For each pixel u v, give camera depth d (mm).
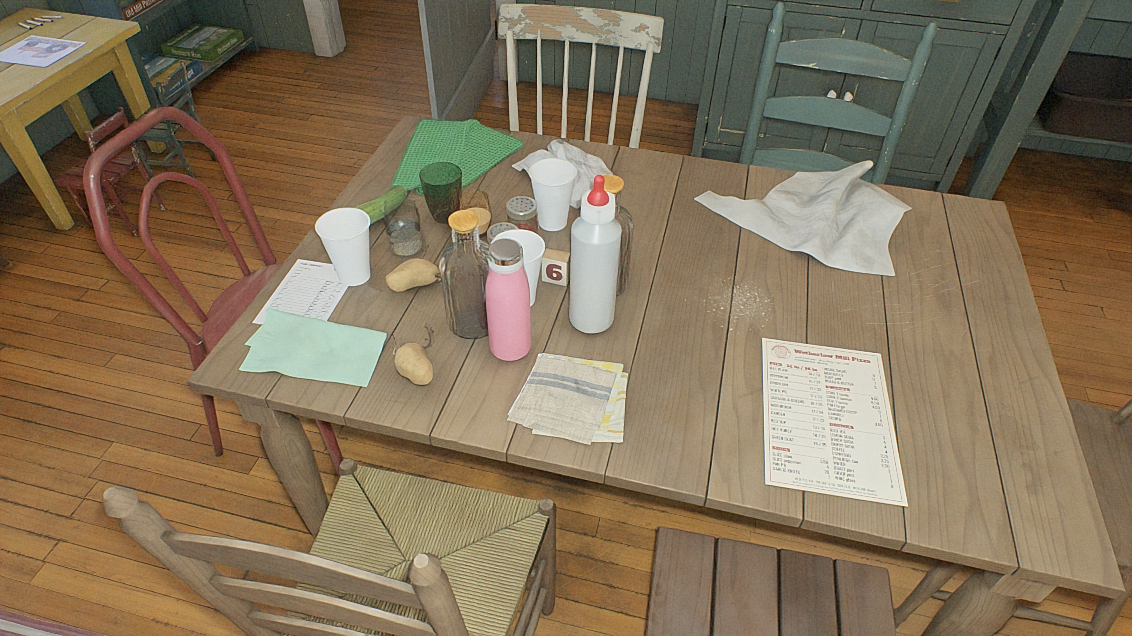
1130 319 2396
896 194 1589
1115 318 2398
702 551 1306
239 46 3586
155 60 3334
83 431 2021
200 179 2902
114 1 2827
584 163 1630
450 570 1274
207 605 1677
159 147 3020
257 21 3675
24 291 2423
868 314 1317
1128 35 2768
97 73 2656
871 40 2507
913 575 1751
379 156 1671
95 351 2235
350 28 3941
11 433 2013
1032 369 1227
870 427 1134
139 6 3003
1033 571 972
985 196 2801
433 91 2676
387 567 1276
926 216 1533
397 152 1684
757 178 1627
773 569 1283
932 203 1567
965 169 3026
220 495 1883
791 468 1078
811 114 1841
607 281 1186
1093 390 2175
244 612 1028
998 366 1231
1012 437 1126
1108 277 2546
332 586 816
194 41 3504
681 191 1586
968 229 1503
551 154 1623
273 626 1048
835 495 1048
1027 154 3115
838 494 1047
